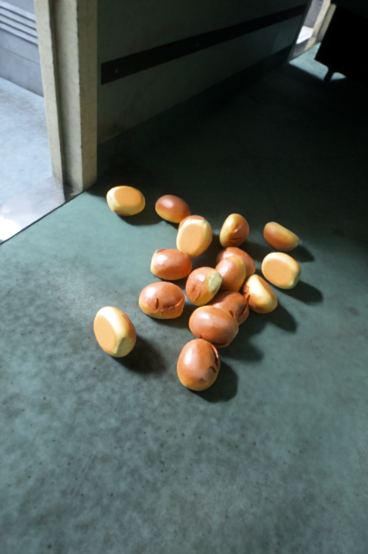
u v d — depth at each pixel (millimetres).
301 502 519
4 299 646
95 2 638
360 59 1747
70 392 558
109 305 683
